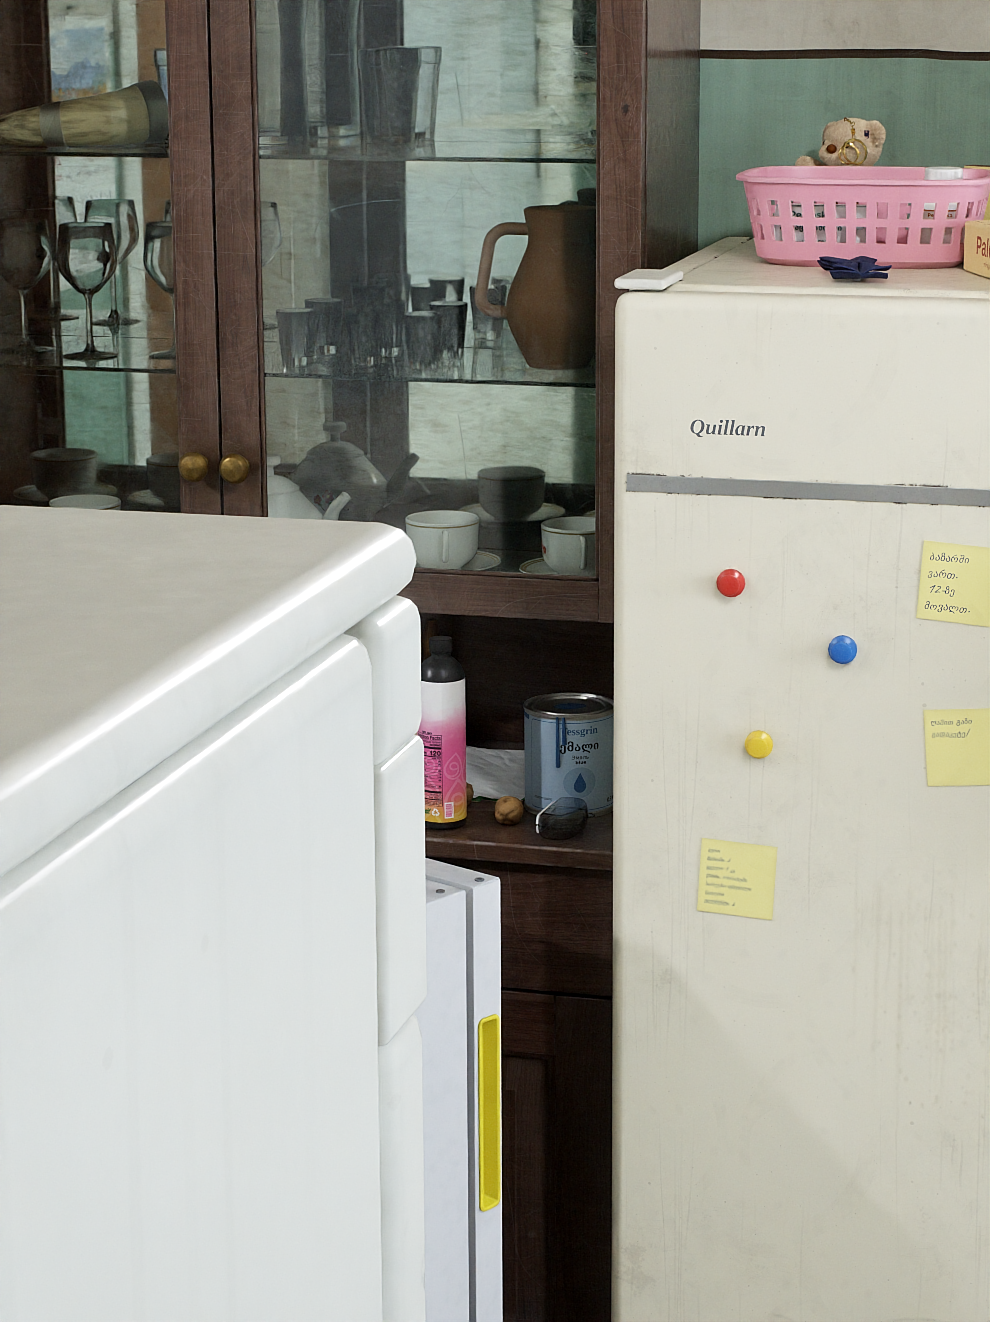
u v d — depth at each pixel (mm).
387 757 226
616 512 2850
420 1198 241
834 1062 2918
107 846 172
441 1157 2858
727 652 2848
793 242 2974
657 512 2834
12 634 193
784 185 2956
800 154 3316
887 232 2944
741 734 2864
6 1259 161
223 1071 193
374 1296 230
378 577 221
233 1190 196
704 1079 2959
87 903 169
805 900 2886
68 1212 169
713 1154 2975
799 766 2856
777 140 3320
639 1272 3028
